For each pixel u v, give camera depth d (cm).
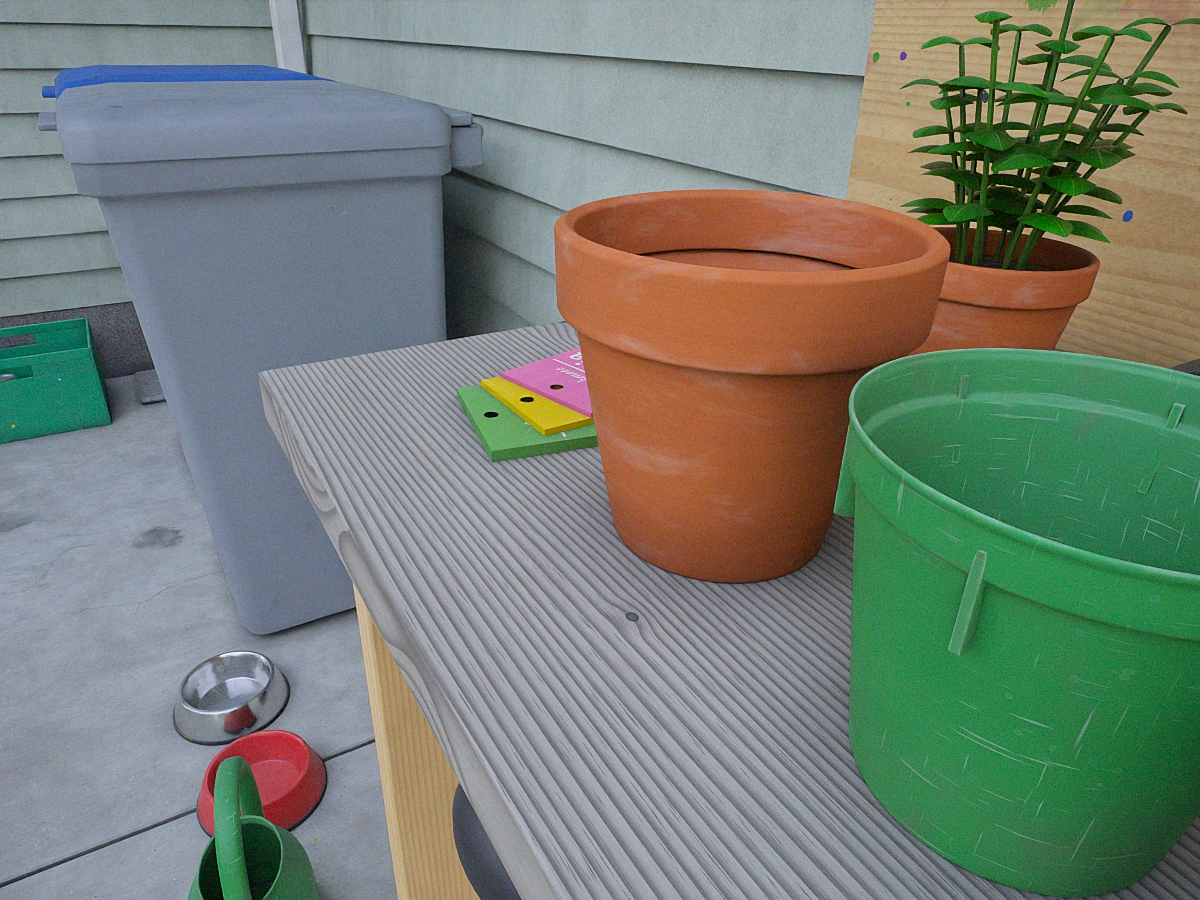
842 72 78.9
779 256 39.8
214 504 139.7
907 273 27.2
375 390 52.5
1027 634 18.2
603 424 34.0
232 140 114.6
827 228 37.9
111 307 263.0
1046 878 22.0
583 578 35.0
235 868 87.8
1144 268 55.2
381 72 195.6
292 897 94.1
